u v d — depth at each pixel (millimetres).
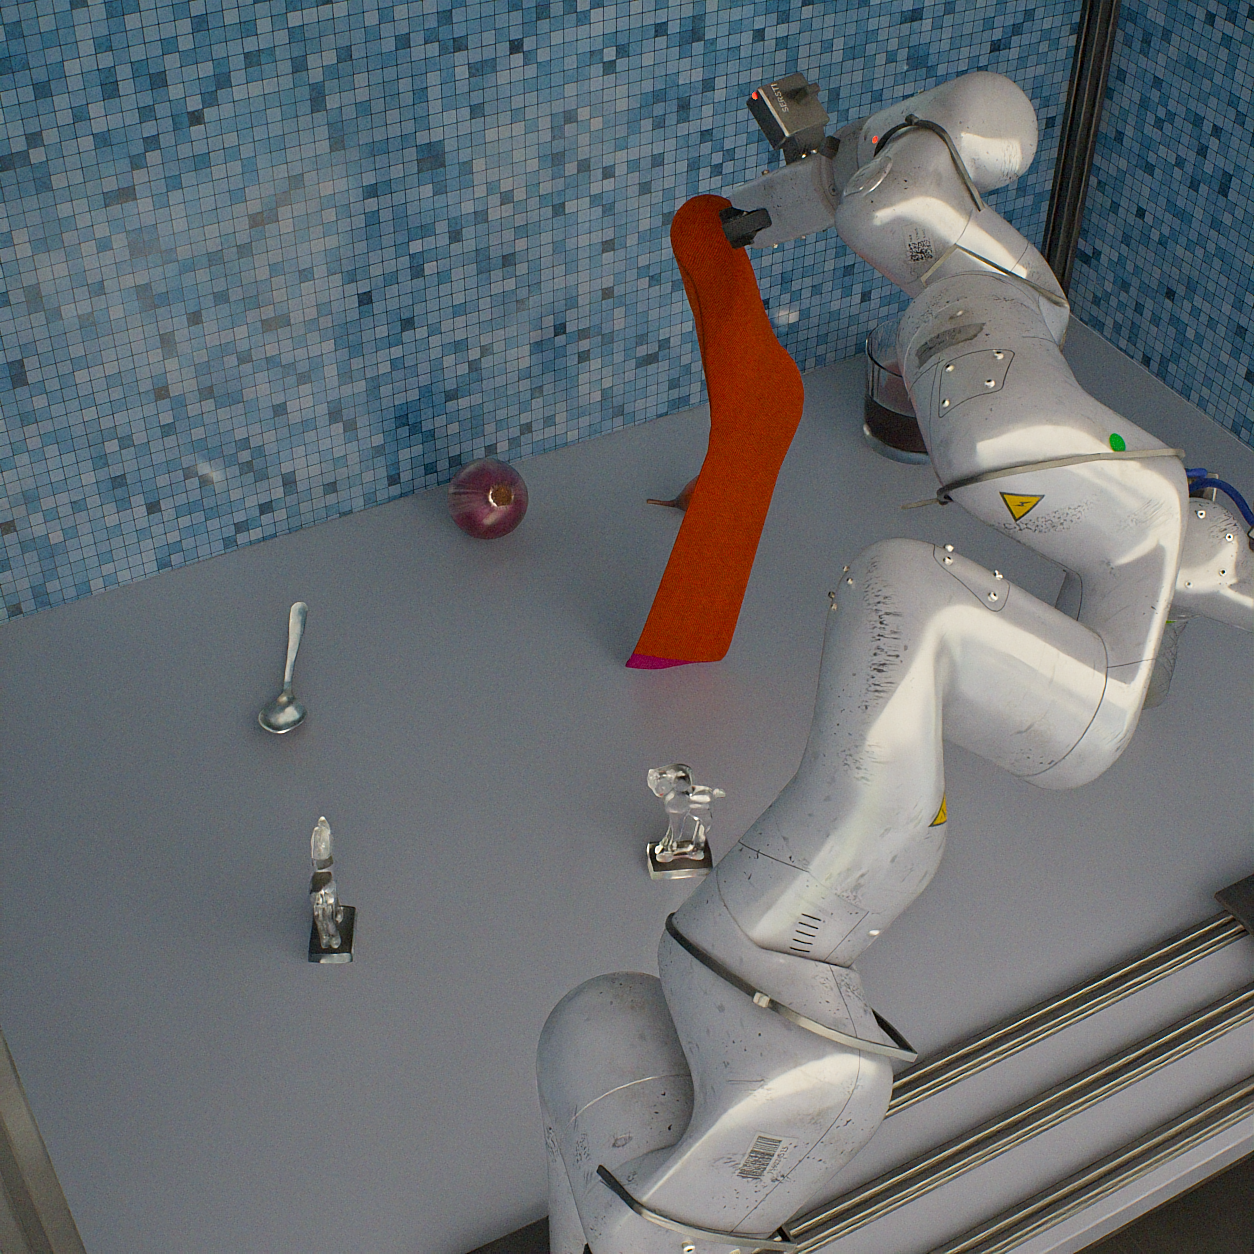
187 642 1702
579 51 1653
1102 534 930
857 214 1114
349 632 1716
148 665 1678
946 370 947
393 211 1660
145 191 1527
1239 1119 1320
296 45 1514
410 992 1408
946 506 1870
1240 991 1390
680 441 1947
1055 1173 1294
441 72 1597
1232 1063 1365
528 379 1858
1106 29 1920
